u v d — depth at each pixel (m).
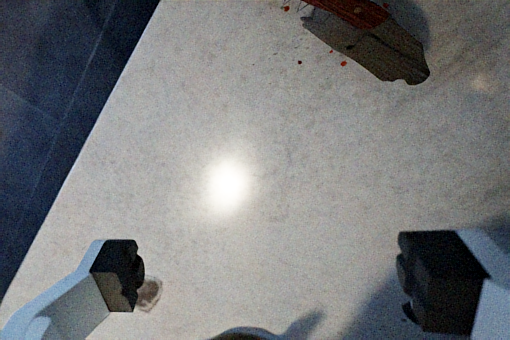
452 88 0.180
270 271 0.304
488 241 0.073
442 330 0.076
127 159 0.277
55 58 1.170
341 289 0.291
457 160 0.201
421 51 0.164
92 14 1.040
